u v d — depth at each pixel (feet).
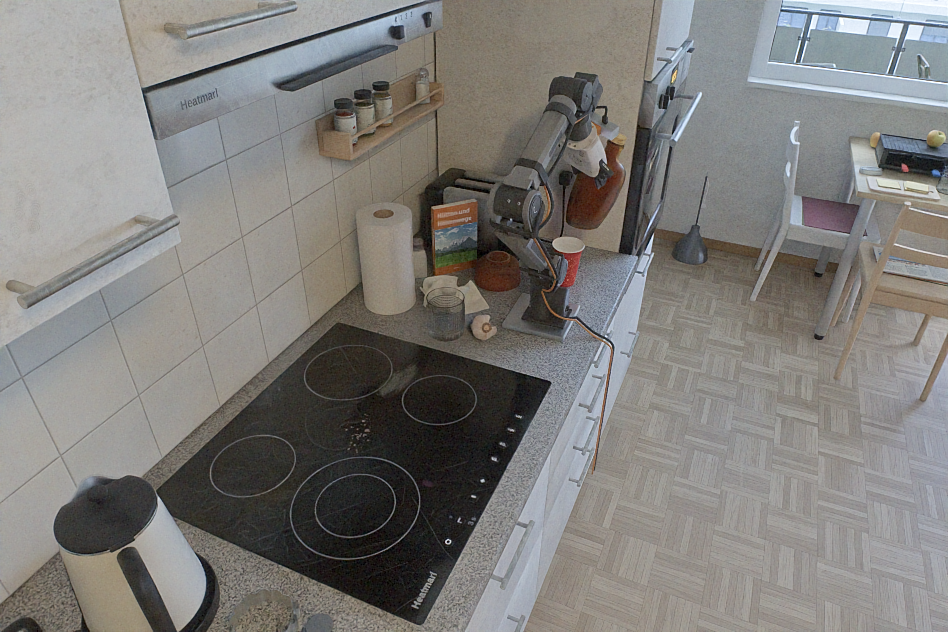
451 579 3.134
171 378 3.671
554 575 6.471
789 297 10.836
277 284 4.375
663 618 6.090
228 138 3.643
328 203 4.702
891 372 9.193
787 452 7.886
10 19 1.474
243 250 3.982
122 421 3.411
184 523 3.380
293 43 2.431
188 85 1.994
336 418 4.037
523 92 5.479
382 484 3.603
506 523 3.412
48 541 3.141
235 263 3.943
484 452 3.813
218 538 3.308
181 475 3.634
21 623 2.404
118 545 2.431
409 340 4.745
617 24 4.901
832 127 10.359
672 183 11.914
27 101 1.558
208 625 2.894
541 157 3.916
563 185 5.666
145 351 3.449
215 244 3.748
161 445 3.718
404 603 3.009
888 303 8.387
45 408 2.967
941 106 9.513
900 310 10.543
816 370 9.219
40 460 3.002
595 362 5.135
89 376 3.154
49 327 2.894
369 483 3.608
